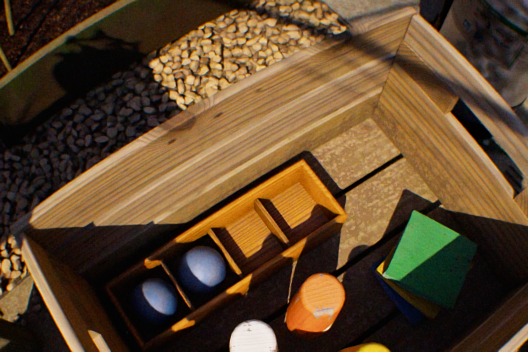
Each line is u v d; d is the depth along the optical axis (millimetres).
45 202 413
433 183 688
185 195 580
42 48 616
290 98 523
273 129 569
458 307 669
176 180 532
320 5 848
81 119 765
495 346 424
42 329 679
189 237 619
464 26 566
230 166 588
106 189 453
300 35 820
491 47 550
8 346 574
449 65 495
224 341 643
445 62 498
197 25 805
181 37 817
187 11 751
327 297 478
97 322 504
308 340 649
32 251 405
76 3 678
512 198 546
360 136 722
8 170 735
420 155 673
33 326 679
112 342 515
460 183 627
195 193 607
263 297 659
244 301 656
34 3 685
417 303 618
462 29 574
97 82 767
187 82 788
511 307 536
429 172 680
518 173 774
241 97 461
